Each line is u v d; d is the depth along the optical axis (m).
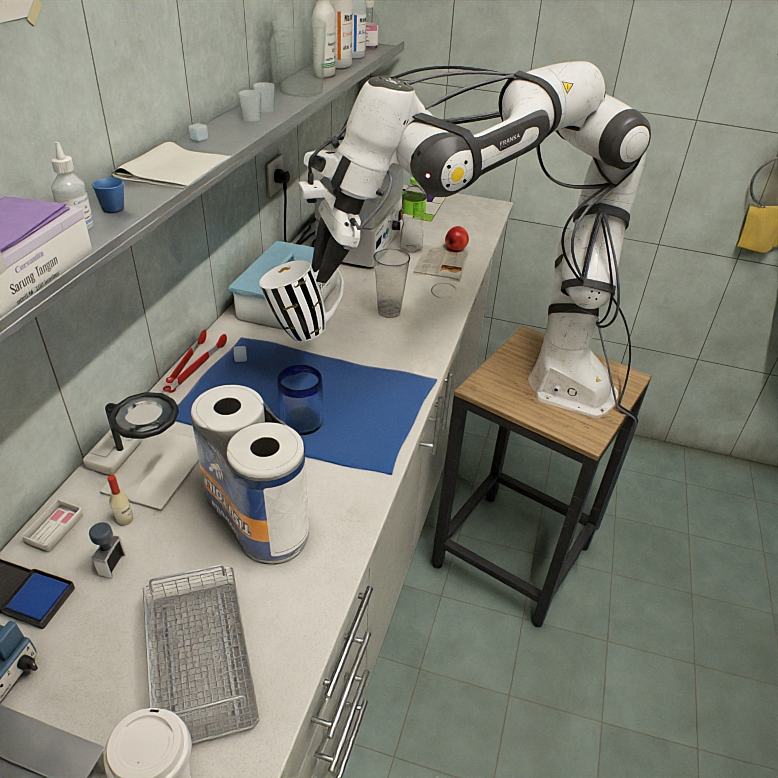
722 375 2.358
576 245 1.401
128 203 1.005
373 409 1.317
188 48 1.205
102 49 0.994
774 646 1.914
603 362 1.774
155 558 1.021
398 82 1.014
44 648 0.895
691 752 1.669
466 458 2.482
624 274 2.244
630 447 2.567
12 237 0.743
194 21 1.203
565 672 1.834
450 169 1.009
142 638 0.915
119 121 1.072
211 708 0.835
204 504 1.111
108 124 1.048
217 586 0.978
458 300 1.658
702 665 1.862
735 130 1.880
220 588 0.975
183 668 0.884
